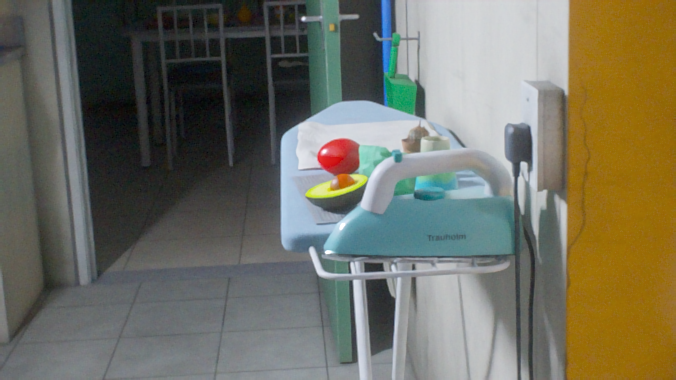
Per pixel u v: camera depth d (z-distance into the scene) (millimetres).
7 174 3543
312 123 2144
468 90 1915
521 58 1466
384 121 2197
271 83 5795
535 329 1466
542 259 1401
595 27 1221
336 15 2956
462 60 1964
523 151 1282
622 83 1237
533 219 1442
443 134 2041
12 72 3673
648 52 1231
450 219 1332
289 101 8003
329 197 1488
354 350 3294
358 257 1353
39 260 3921
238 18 6270
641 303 1300
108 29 7566
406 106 2515
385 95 2839
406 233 1339
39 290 3899
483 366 1903
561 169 1267
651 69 1235
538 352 1453
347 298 3144
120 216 4954
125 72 7641
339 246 1360
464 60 1942
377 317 3561
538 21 1357
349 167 1697
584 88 1236
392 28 3233
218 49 7643
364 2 3829
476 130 1853
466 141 1965
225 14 5804
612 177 1262
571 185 1261
